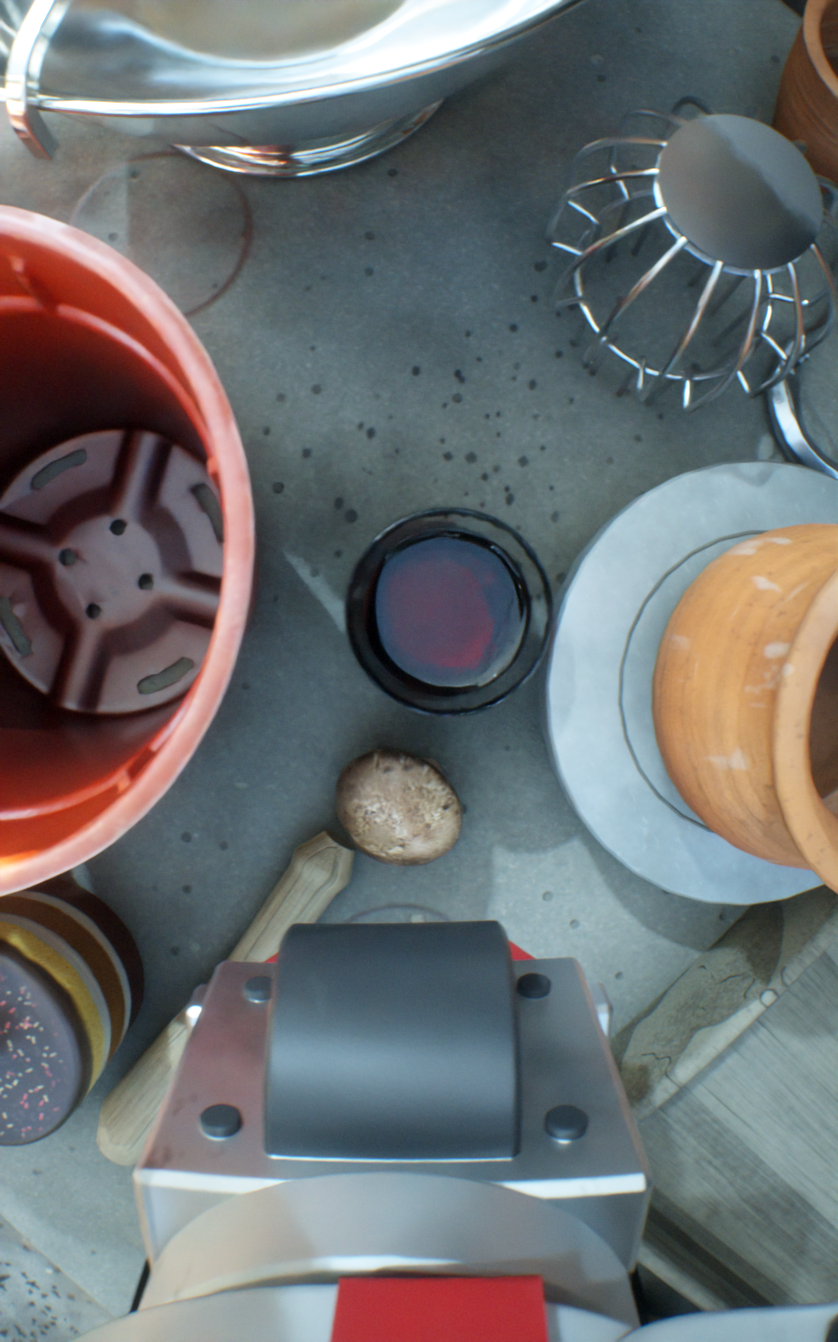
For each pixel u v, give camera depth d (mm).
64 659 339
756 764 185
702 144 200
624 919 306
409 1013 106
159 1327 65
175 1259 90
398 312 327
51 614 341
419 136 328
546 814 313
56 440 341
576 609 258
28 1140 263
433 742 320
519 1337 55
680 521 254
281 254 335
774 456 303
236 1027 132
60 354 258
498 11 252
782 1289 276
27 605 344
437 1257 76
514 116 322
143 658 336
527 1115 103
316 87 177
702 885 249
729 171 198
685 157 201
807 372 301
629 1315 77
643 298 312
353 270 330
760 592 192
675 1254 259
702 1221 285
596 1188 88
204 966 331
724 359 260
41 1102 262
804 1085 282
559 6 169
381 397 327
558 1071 112
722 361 261
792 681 153
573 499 315
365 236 330
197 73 283
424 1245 78
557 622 260
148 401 283
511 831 315
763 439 304
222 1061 123
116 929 327
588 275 316
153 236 343
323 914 324
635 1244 88
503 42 172
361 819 293
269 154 328
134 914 336
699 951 301
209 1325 63
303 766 327
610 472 313
